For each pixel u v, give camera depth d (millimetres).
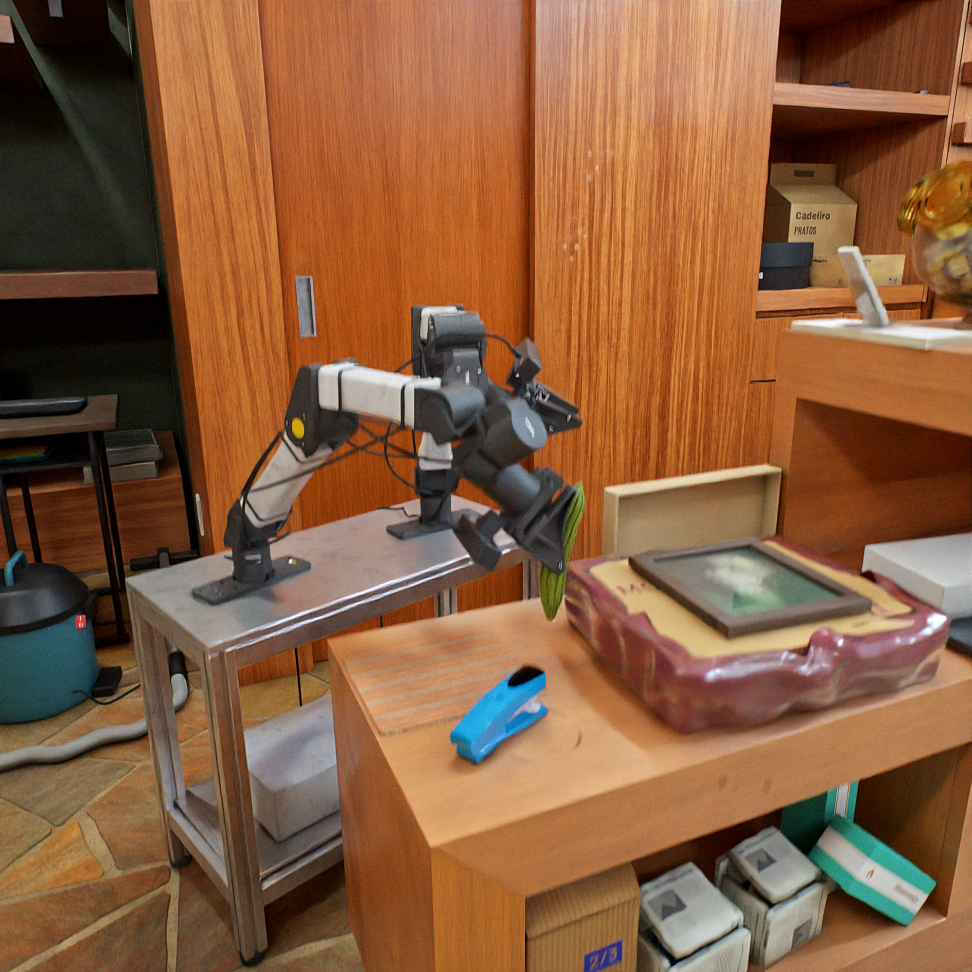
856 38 2981
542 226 2164
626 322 2345
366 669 1058
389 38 1931
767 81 2325
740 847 1120
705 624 987
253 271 1912
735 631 941
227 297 1903
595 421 2390
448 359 1118
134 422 3717
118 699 2112
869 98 2547
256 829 1421
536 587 1620
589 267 2252
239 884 1268
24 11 2781
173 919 1422
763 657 904
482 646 1115
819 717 945
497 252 2177
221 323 1913
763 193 2419
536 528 996
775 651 917
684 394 2493
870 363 1175
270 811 1382
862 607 1000
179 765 1487
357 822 1100
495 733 880
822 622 988
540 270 2195
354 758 1061
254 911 1301
